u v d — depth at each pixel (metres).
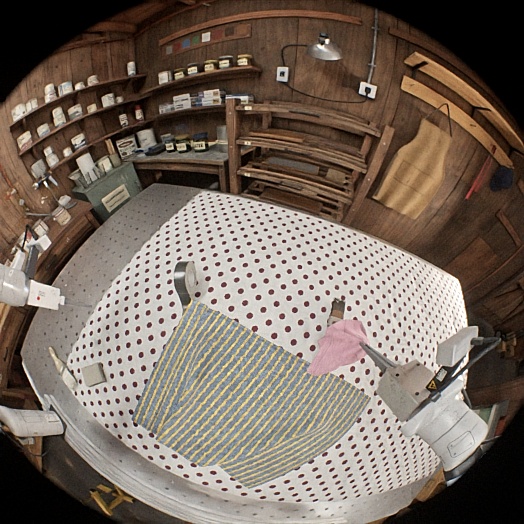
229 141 0.636
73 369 0.278
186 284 0.397
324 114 0.412
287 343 0.395
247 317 0.433
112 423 0.213
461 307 0.416
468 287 0.893
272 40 0.270
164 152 0.933
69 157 0.542
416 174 0.619
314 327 0.418
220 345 0.384
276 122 0.823
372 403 0.279
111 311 0.414
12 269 0.099
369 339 0.391
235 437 0.247
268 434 0.248
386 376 0.166
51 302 0.187
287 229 0.624
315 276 0.509
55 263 0.556
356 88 0.422
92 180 0.767
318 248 0.575
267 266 0.526
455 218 0.652
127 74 0.440
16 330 0.276
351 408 0.278
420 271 0.532
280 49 0.329
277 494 0.120
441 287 0.484
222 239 0.587
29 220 0.499
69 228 0.576
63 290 0.434
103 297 0.438
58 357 0.282
